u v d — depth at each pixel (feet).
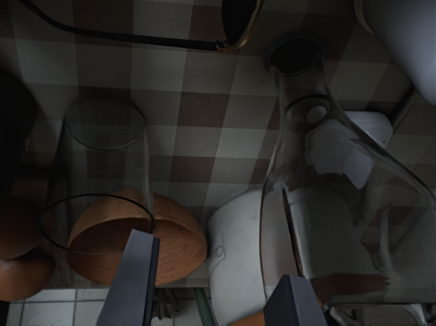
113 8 1.069
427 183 1.639
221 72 1.221
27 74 1.182
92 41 1.126
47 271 1.687
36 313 5.295
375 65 1.245
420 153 1.520
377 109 1.362
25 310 5.299
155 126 1.343
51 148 1.376
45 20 0.974
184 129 1.360
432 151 1.517
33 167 1.429
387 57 1.230
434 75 0.889
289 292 0.449
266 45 1.171
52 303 5.379
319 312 0.440
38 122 1.299
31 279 1.642
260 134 1.399
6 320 5.215
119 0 1.056
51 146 1.370
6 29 1.089
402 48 0.950
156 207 1.373
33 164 1.419
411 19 0.931
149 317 0.371
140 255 0.416
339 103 1.333
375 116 1.337
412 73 0.936
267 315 0.473
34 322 5.238
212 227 1.605
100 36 0.990
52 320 5.273
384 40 1.011
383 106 1.356
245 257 1.441
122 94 1.248
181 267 1.621
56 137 1.345
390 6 0.977
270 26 1.133
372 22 1.045
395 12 0.964
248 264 1.426
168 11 1.084
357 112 1.340
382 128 1.330
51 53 1.143
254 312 1.389
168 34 1.127
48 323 5.250
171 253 1.648
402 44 0.949
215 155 1.452
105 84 1.221
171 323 5.422
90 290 5.517
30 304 5.343
